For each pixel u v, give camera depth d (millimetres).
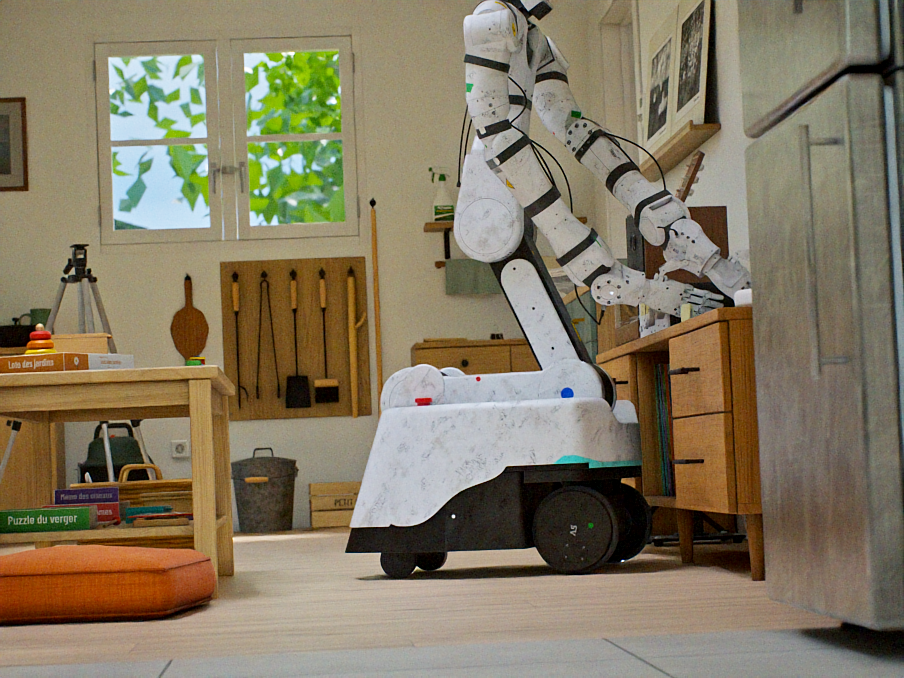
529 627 3407
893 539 2586
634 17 8489
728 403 4294
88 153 9747
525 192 4967
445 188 9748
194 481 4543
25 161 9708
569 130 5282
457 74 9881
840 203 2644
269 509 9366
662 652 2878
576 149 5262
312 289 9762
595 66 9708
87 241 9725
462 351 9399
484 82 4942
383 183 9830
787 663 2658
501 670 2728
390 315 9800
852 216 2607
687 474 4721
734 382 4296
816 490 2826
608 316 6849
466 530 4900
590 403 4892
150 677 2842
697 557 5434
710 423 4432
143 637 3554
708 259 5052
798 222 2869
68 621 3984
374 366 9782
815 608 2861
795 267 2896
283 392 9728
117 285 9724
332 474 9743
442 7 9893
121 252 9733
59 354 4604
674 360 4829
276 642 3330
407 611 3904
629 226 6342
